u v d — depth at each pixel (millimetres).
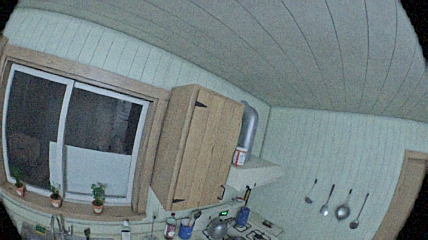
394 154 592
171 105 929
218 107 837
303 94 1090
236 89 1409
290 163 1476
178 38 744
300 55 599
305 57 598
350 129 1041
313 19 358
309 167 1295
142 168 923
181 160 733
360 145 925
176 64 1002
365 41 303
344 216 814
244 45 675
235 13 466
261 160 1474
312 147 1326
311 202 1110
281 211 1373
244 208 1366
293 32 467
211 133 824
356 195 815
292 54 617
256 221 1432
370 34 258
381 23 180
